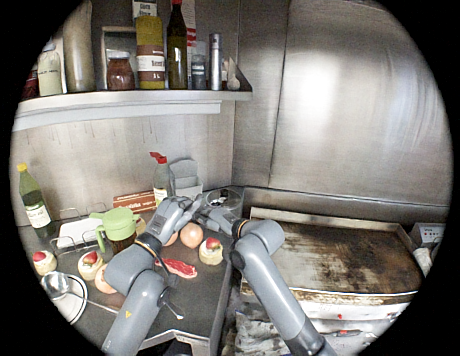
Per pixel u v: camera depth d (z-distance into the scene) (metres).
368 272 0.731
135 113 0.595
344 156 0.898
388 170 0.883
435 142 0.783
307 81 0.804
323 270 0.750
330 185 0.967
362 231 0.968
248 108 0.895
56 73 0.435
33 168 0.611
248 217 1.110
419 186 0.880
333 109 0.828
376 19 0.631
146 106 0.602
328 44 0.733
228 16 0.733
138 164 0.798
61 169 0.663
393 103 0.767
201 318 0.443
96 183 0.744
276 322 0.341
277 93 0.848
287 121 0.884
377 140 0.841
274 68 0.811
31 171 0.610
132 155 0.773
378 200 0.952
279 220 1.042
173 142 0.832
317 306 0.644
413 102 0.745
